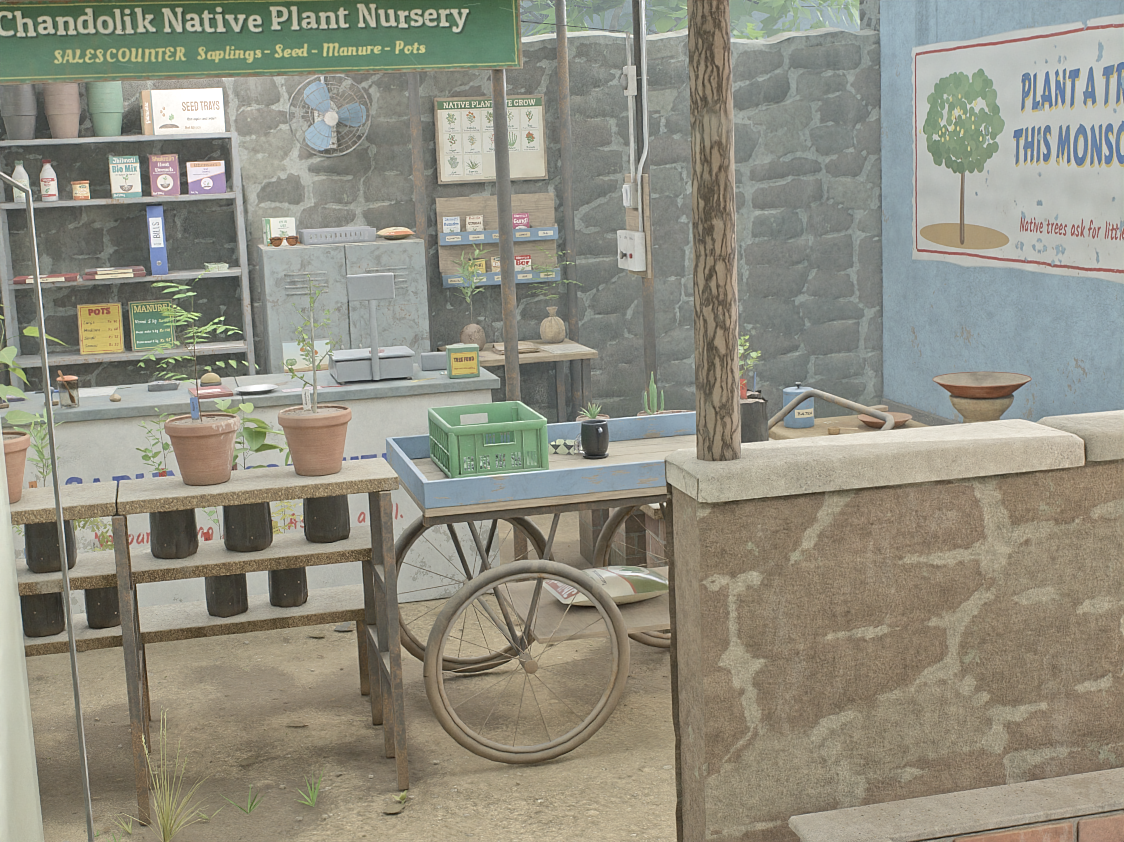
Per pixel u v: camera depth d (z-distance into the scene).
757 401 4.795
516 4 5.911
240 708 5.201
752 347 8.633
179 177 7.533
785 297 8.628
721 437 2.703
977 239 7.679
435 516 4.512
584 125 8.210
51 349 7.758
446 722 4.510
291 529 6.158
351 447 6.166
